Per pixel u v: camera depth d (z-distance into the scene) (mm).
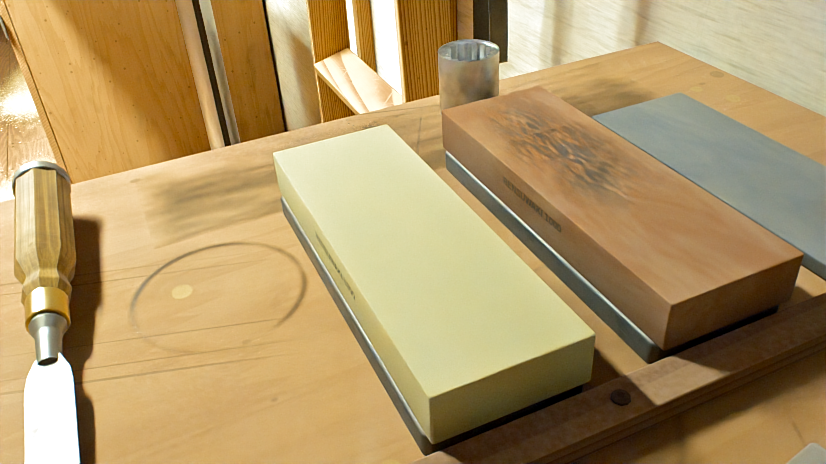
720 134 457
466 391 260
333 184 377
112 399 314
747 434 280
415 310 292
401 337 280
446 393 256
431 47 929
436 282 306
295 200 384
